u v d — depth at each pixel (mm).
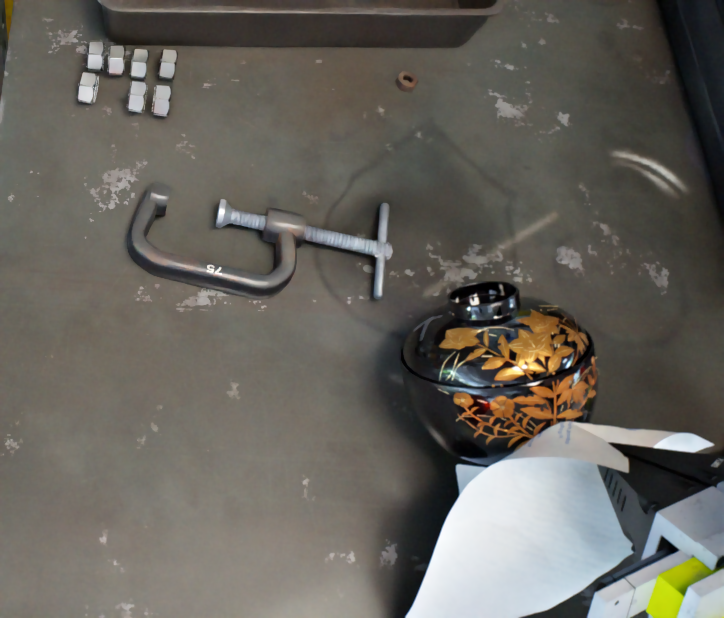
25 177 719
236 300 673
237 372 645
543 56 806
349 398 639
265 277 659
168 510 595
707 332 676
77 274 678
